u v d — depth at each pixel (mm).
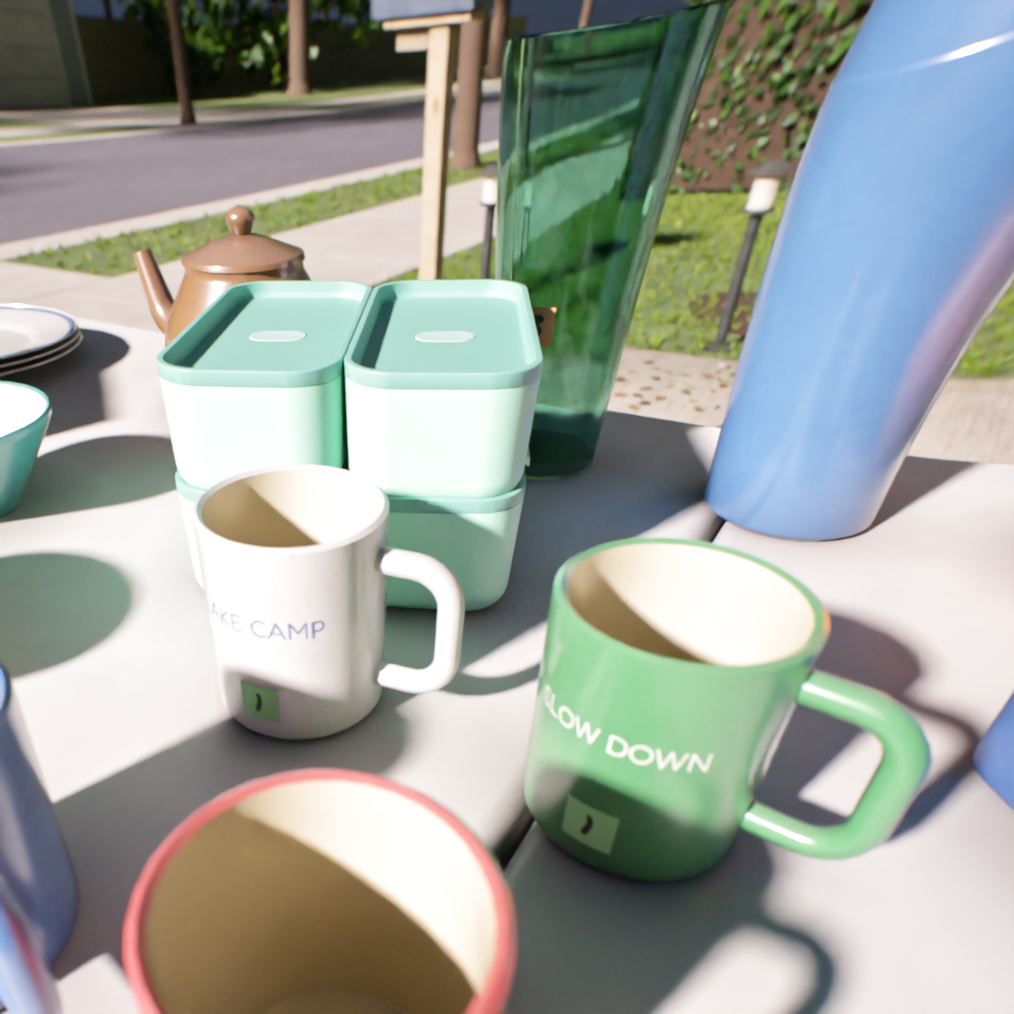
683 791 249
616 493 529
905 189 369
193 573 465
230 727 353
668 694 229
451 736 344
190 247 5378
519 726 347
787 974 252
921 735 225
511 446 361
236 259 575
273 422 365
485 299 475
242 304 486
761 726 236
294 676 319
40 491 562
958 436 2422
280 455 375
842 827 253
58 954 260
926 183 366
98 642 410
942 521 480
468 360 382
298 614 300
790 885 278
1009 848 290
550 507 517
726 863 286
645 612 297
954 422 2507
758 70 5948
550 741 273
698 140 6261
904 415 421
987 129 355
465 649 395
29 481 576
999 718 303
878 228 377
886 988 248
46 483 572
